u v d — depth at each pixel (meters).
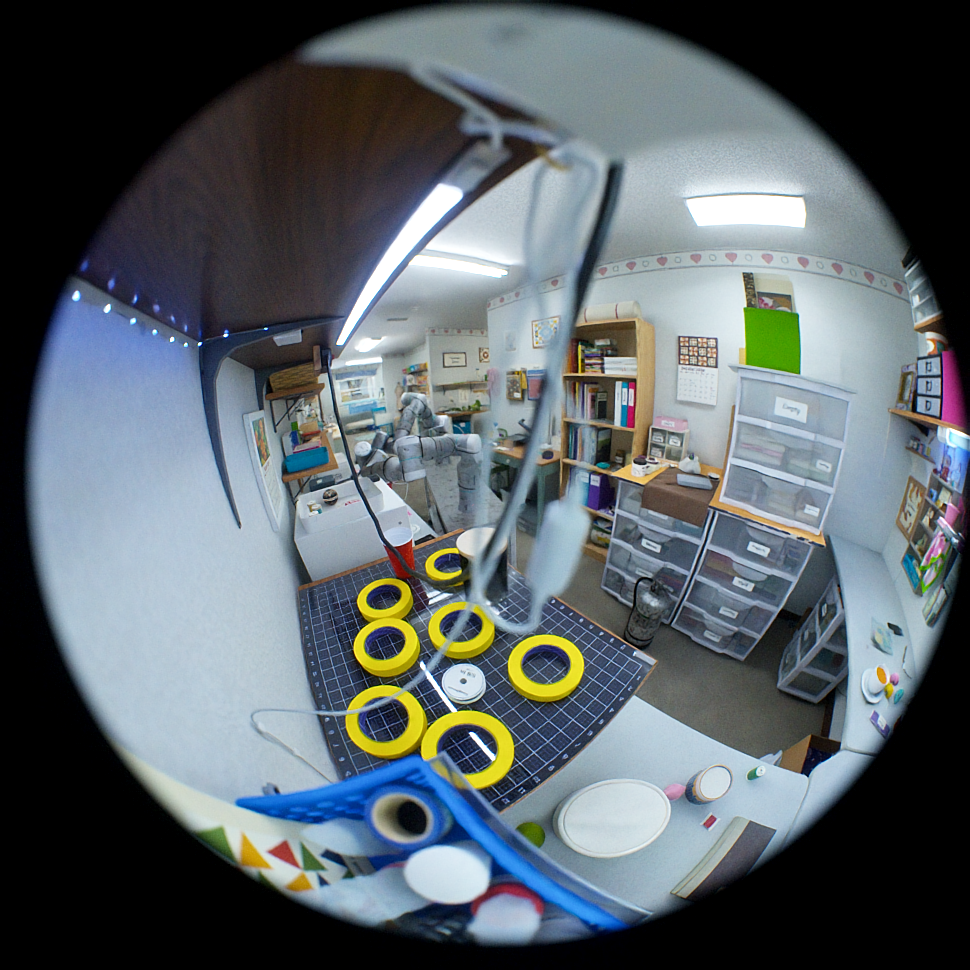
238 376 0.408
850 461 0.601
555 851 0.130
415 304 2.628
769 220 0.392
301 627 0.450
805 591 0.872
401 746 0.222
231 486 0.317
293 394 0.823
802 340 0.717
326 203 0.087
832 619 0.447
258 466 0.476
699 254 1.022
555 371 0.087
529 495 3.032
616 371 1.565
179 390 0.160
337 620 0.458
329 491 0.739
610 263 1.542
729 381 1.196
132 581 0.052
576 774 0.301
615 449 2.008
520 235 1.260
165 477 0.128
